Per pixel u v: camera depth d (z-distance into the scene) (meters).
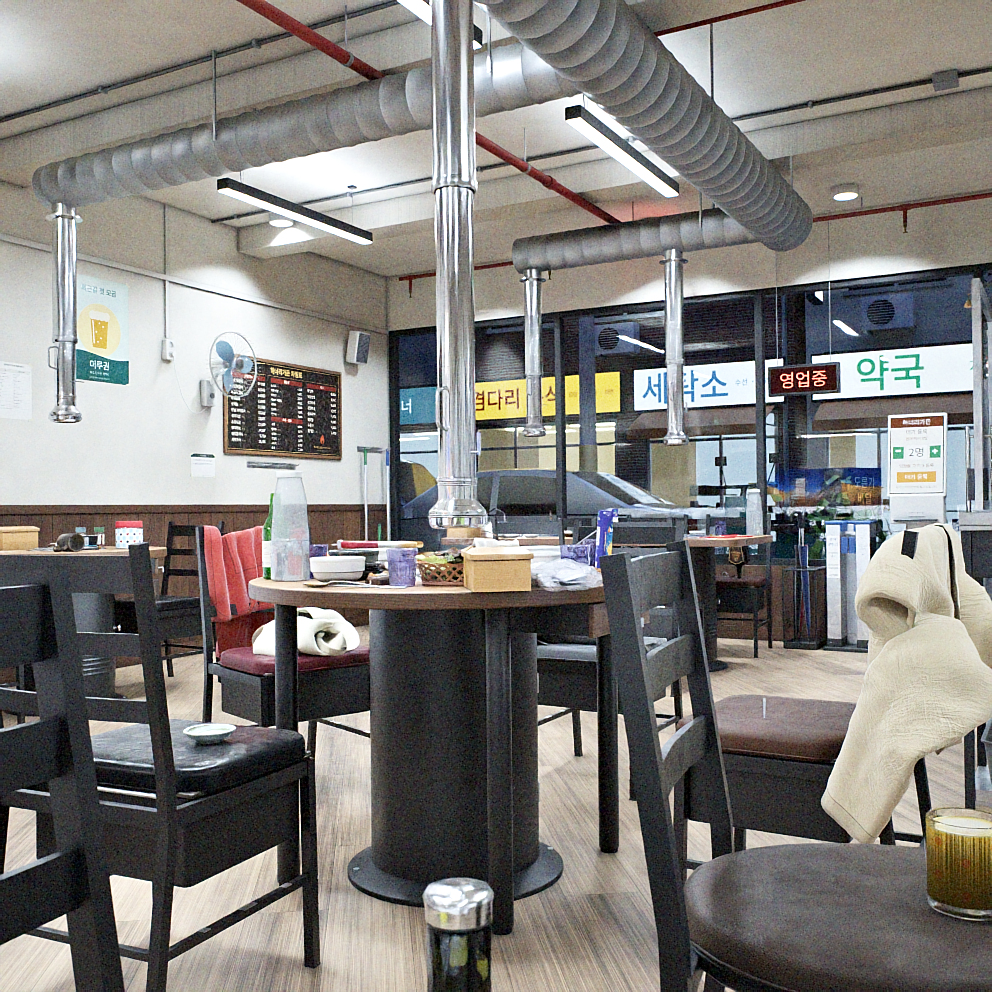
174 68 4.393
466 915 0.686
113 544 6.004
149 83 4.585
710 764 1.401
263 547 2.564
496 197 5.967
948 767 3.530
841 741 1.957
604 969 2.014
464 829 2.394
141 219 6.218
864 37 4.213
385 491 8.379
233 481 6.866
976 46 4.308
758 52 4.341
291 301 7.403
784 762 1.982
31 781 0.849
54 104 4.765
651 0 3.559
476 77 3.674
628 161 4.778
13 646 0.853
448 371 2.584
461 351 2.584
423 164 5.700
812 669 5.676
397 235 6.563
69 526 5.743
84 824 0.877
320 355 7.680
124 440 6.082
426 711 2.402
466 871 2.394
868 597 1.849
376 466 8.276
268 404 7.158
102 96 4.721
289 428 7.346
